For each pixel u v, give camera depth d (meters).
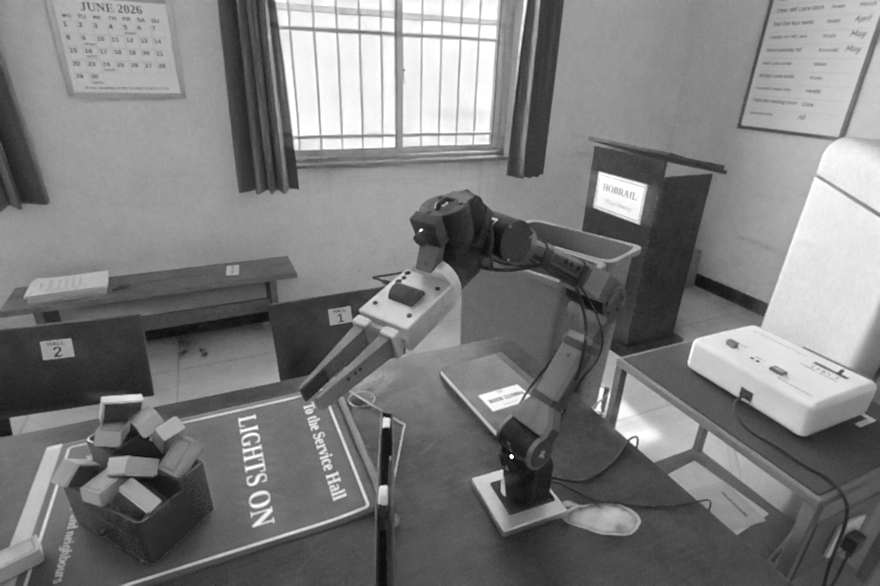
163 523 0.791
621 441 1.098
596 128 3.601
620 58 3.458
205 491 0.859
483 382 1.251
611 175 2.774
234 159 2.631
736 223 3.524
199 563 0.799
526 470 0.861
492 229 0.619
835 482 0.924
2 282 2.494
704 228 3.762
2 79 2.116
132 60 2.360
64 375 1.350
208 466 0.990
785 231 3.227
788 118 3.105
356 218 3.121
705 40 3.540
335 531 0.863
